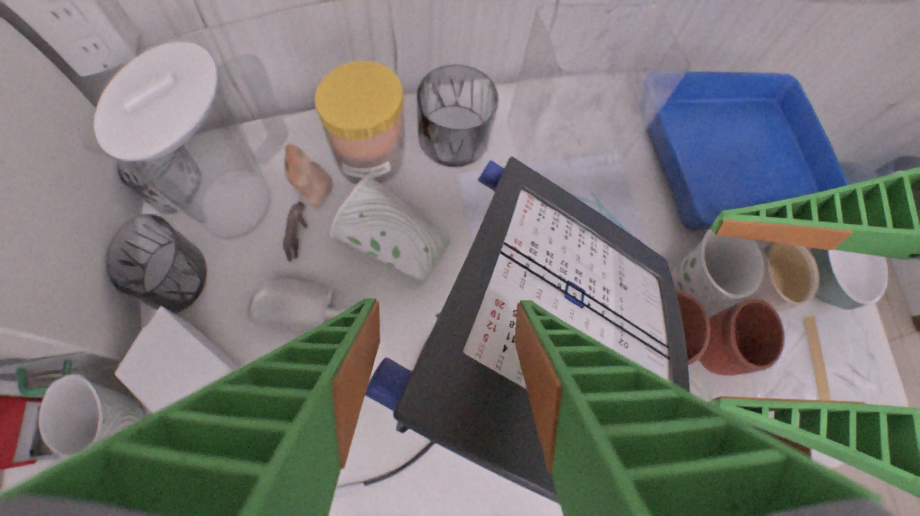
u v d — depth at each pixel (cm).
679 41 63.0
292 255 54.7
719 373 50.5
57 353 37.4
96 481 6.2
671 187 59.6
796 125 64.0
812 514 5.2
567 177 59.9
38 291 32.6
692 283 49.4
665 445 8.1
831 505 5.3
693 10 56.4
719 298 47.5
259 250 54.6
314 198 54.9
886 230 17.4
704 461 6.9
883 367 54.8
